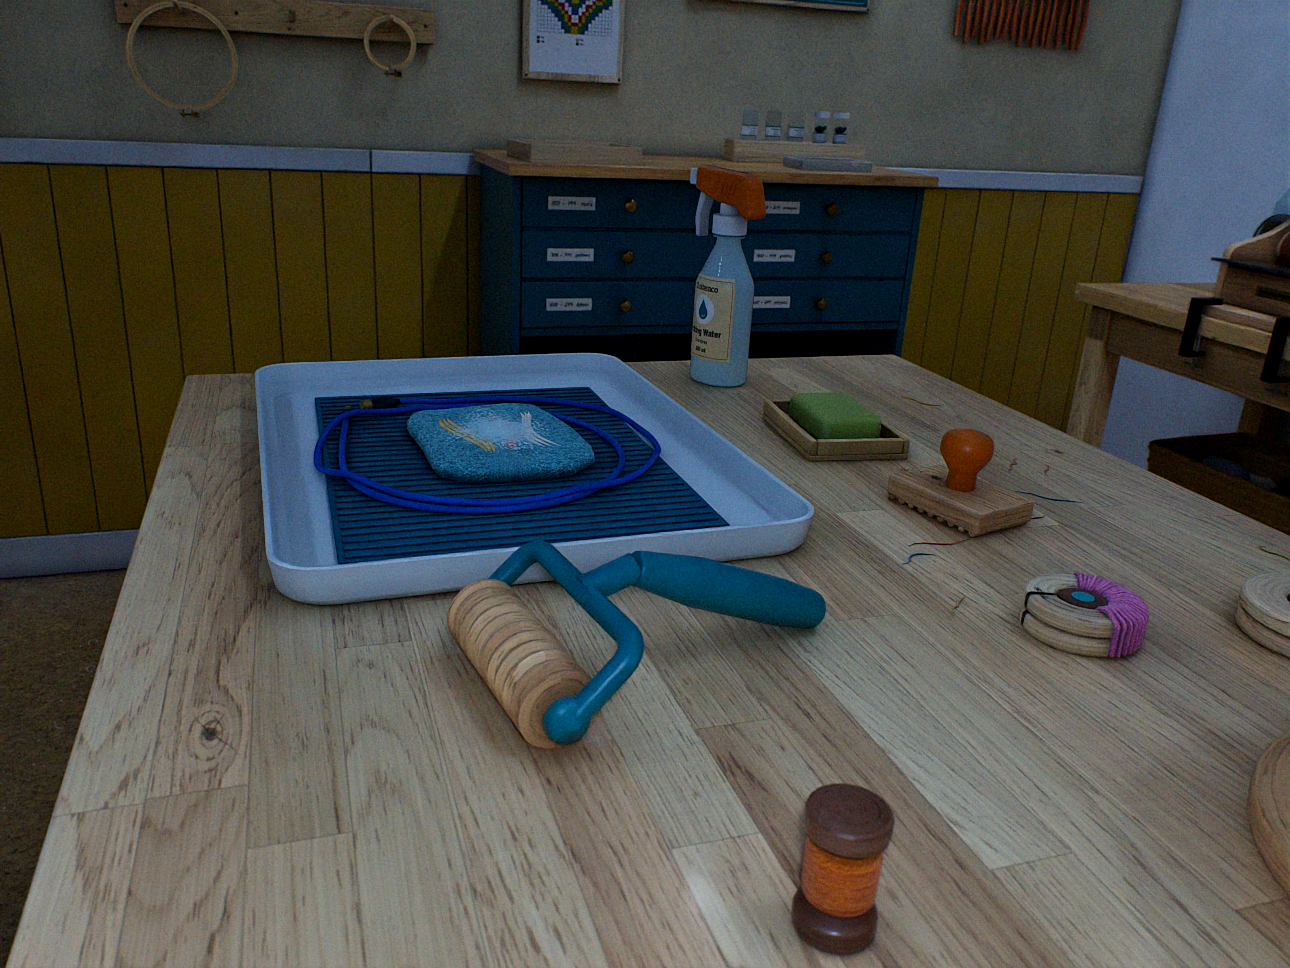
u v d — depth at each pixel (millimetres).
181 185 2256
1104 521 775
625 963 359
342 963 352
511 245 2135
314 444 834
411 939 364
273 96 2259
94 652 2142
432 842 411
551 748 473
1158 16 2864
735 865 407
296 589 579
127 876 385
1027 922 387
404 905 379
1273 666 580
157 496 727
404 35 2273
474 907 379
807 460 872
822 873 359
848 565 677
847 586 648
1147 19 2857
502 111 2417
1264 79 2646
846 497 794
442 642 558
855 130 2705
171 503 716
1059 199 2961
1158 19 2868
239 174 2284
